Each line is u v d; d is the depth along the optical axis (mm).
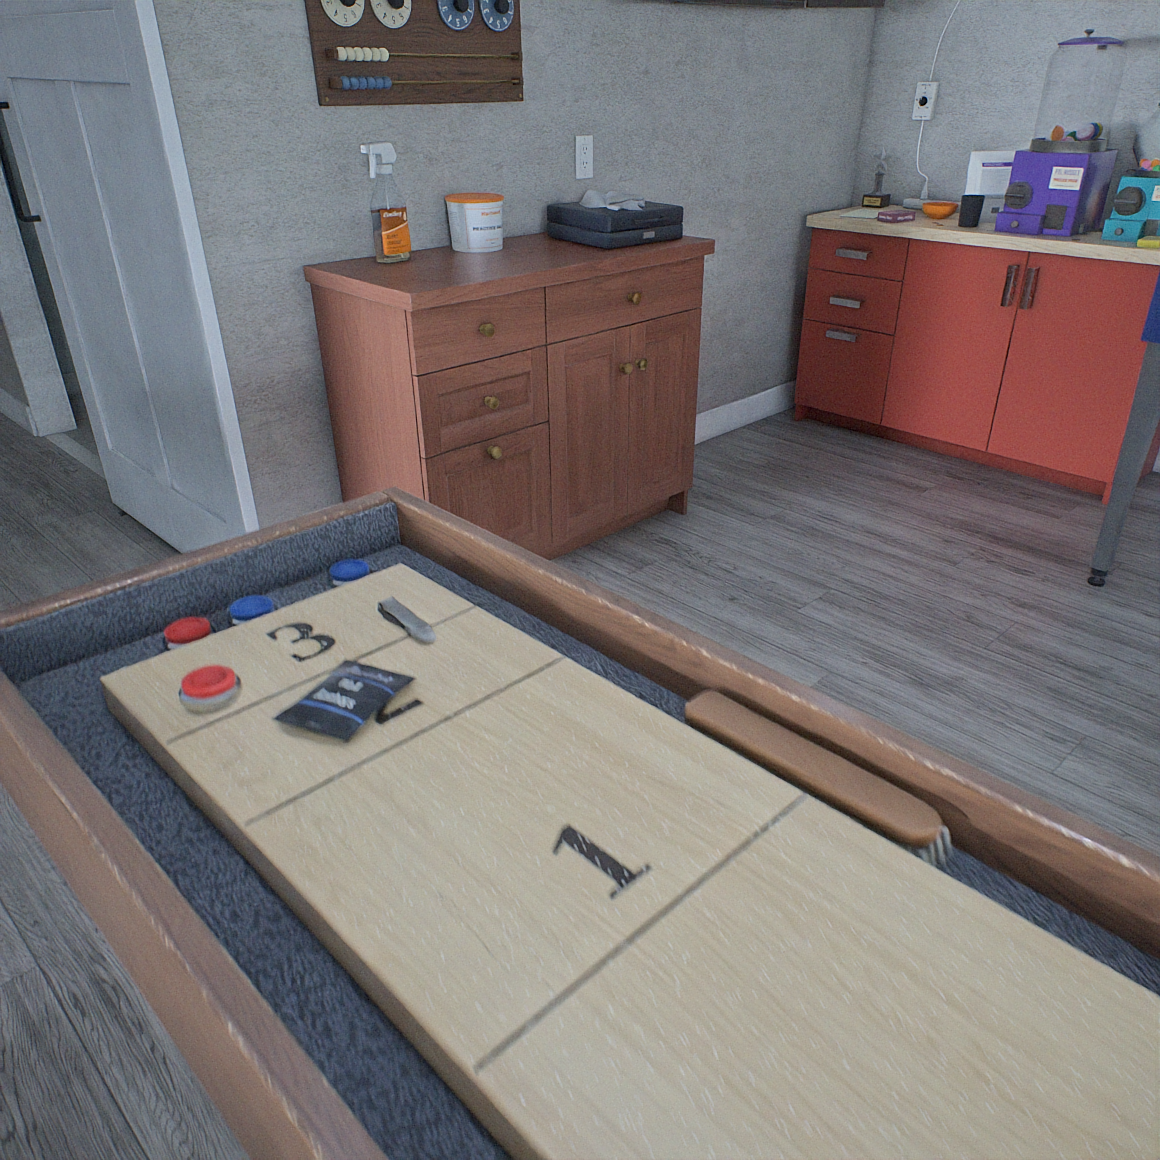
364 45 2255
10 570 2767
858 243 3453
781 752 793
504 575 1088
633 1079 545
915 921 644
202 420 2389
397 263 2361
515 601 1089
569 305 2413
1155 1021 579
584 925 641
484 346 2265
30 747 766
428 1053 588
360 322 2249
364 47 2257
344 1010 625
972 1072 549
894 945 627
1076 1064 554
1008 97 3363
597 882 674
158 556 2846
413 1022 589
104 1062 1404
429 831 720
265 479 2466
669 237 2649
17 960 1564
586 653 1004
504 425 2394
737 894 665
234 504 2405
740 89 3221
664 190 3128
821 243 3558
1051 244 2974
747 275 3586
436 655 937
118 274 2434
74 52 2155
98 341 2739
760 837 714
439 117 2471
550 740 817
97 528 3018
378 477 2442
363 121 2332
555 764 787
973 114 3462
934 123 3568
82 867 747
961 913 651
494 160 2630
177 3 1977
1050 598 2606
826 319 3648
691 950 623
